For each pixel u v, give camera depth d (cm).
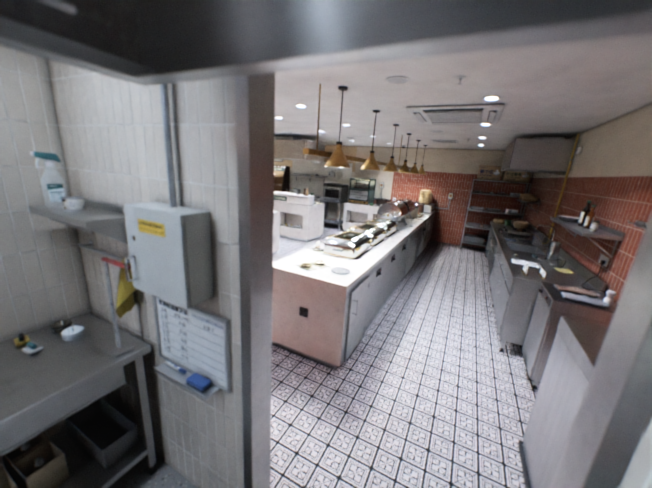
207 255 109.3
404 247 427.7
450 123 366.7
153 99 108.0
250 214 97.6
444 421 211.2
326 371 254.7
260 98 92.1
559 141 406.1
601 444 64.0
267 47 58.6
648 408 58.8
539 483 144.9
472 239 709.1
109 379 136.4
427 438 196.5
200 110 98.4
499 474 175.7
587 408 71.9
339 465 174.6
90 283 164.7
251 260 102.3
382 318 354.0
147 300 140.2
